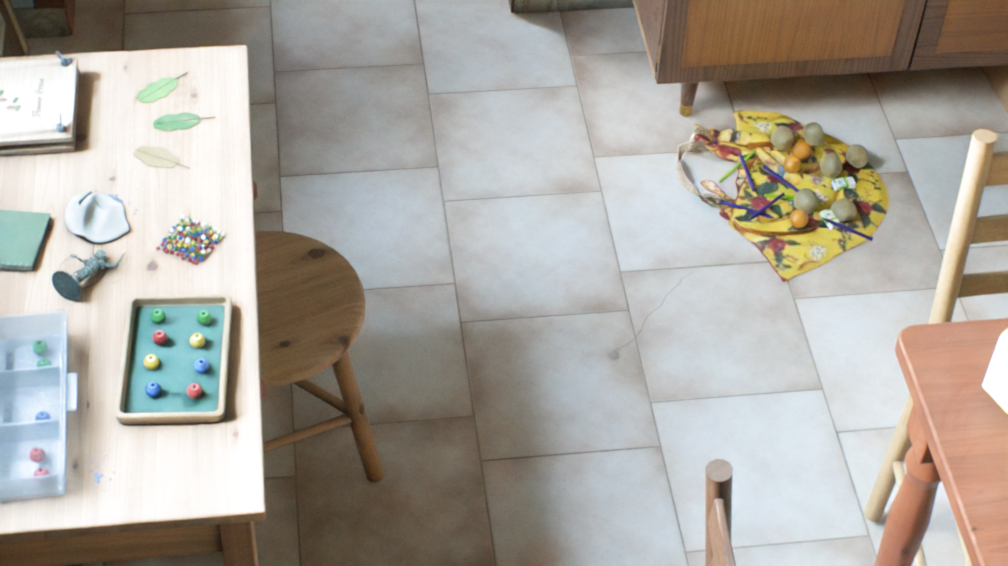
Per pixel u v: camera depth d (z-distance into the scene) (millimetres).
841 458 3169
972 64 3697
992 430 2263
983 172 2478
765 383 3283
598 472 3126
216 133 2633
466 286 3422
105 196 2520
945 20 3596
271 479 3087
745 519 3069
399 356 3292
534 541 3019
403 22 3970
